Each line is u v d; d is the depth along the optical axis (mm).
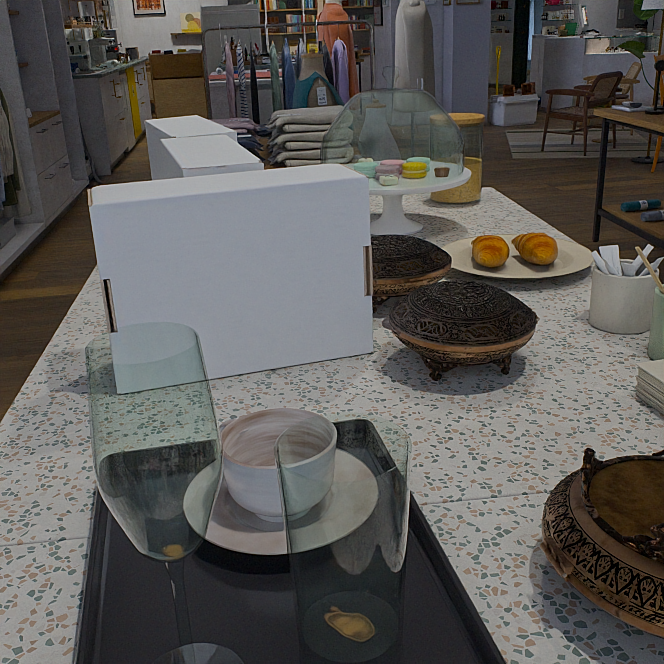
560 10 11347
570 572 471
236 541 540
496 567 537
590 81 8138
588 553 466
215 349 829
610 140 7919
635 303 894
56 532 596
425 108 5322
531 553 549
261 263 811
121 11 12313
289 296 833
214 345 827
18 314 3799
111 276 768
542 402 760
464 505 606
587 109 7099
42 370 884
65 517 614
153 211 759
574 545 476
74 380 855
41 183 5016
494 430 713
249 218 790
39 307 3883
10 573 553
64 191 5603
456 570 535
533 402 761
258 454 618
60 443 725
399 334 807
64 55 6051
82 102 7101
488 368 839
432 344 772
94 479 664
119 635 482
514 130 8979
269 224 799
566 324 947
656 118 3840
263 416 613
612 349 871
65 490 650
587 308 994
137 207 753
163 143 1116
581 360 848
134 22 12392
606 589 448
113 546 565
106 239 754
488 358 772
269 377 841
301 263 824
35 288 4177
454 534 573
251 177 834
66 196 5651
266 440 618
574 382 798
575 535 481
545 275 1068
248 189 780
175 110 10920
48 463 692
